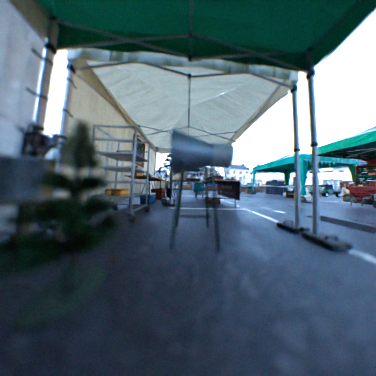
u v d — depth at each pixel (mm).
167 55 1017
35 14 730
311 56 954
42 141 610
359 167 3122
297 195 1064
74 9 797
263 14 809
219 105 2080
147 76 1436
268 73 1074
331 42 833
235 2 762
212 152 824
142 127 2595
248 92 1616
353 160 3898
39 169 582
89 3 771
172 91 1780
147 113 2188
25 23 689
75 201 419
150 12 809
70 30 874
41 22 765
